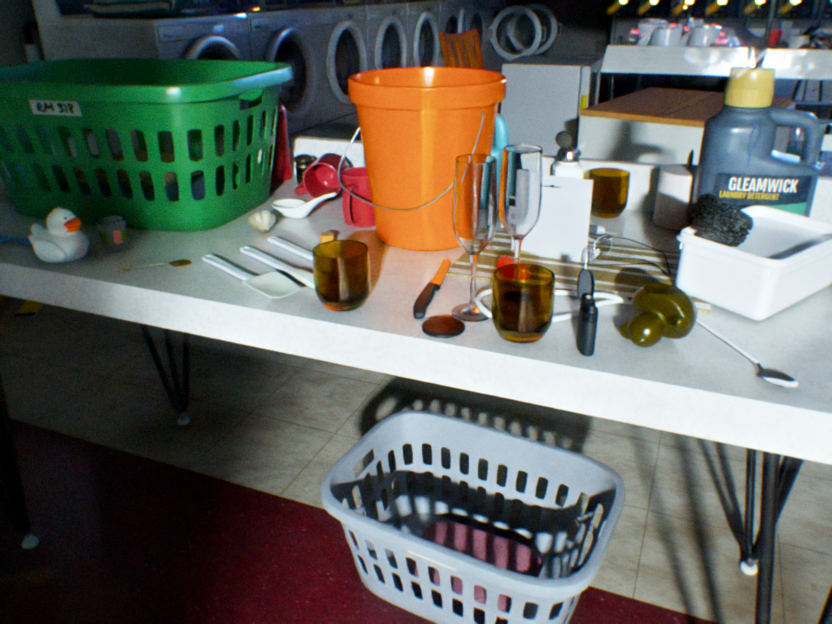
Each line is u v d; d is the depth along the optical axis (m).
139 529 1.742
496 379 0.872
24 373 2.451
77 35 3.205
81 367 2.486
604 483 1.515
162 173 1.229
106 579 1.596
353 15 4.606
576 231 1.108
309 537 1.711
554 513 1.781
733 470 1.930
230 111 1.241
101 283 1.084
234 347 2.613
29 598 1.548
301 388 2.343
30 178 1.323
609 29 8.925
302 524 1.753
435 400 2.268
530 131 3.679
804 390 0.776
